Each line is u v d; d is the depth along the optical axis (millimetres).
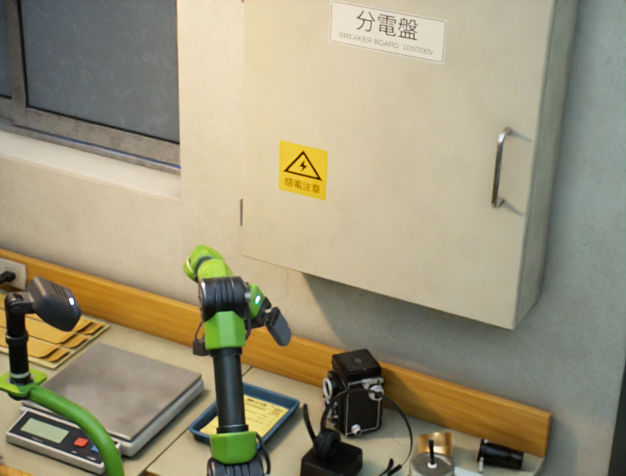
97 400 2421
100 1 2617
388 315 2455
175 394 2446
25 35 2741
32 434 2357
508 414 2383
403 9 2031
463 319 2381
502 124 2031
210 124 2469
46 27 2707
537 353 2338
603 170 2141
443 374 2451
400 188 2162
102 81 2696
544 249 2235
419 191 2147
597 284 2228
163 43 2587
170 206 2594
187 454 2360
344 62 2116
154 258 2669
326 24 2103
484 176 2081
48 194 2733
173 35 2568
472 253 2148
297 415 2478
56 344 2658
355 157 2178
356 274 2273
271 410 2471
